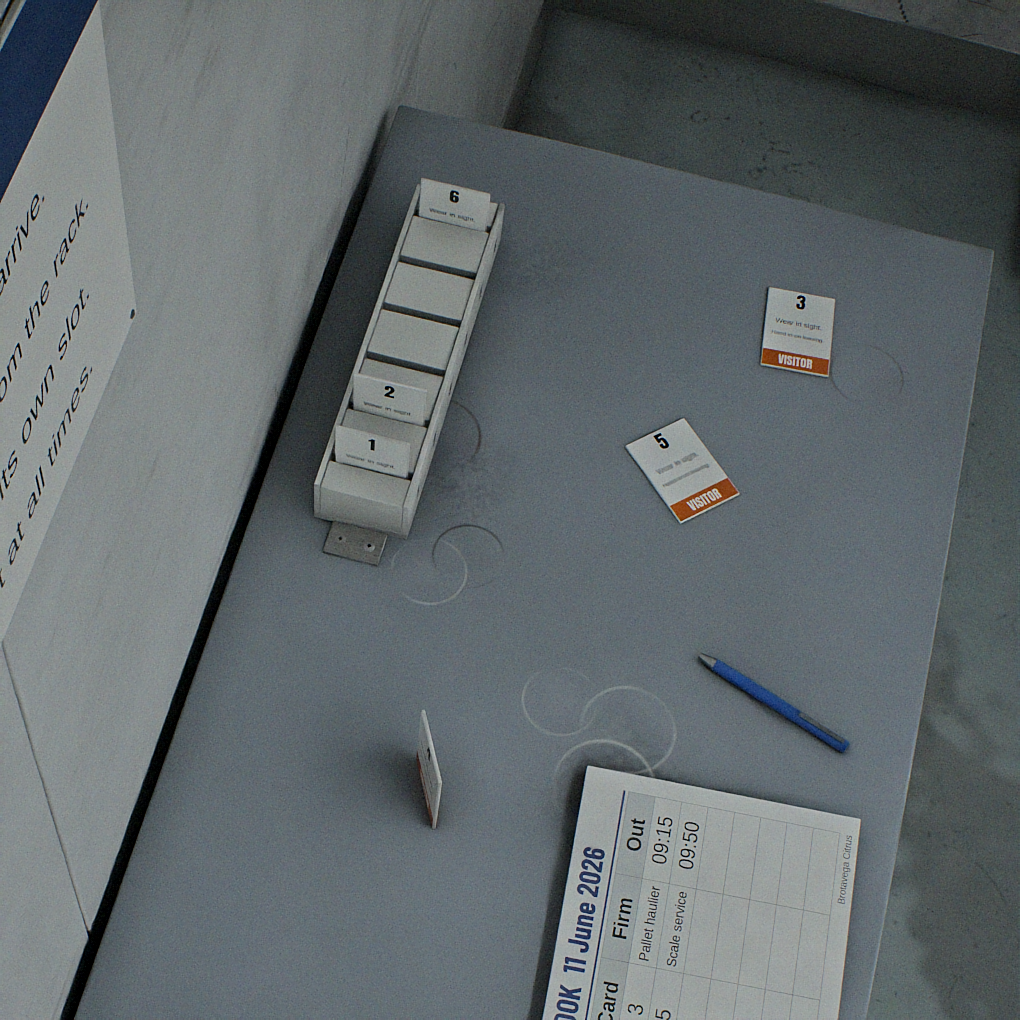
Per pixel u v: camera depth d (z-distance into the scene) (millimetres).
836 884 1515
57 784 1296
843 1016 1482
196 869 1522
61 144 945
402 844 1534
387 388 1605
